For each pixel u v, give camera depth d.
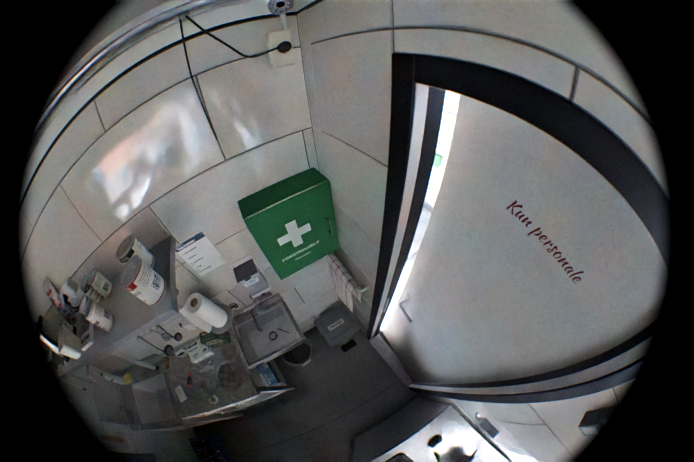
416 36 0.188
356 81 0.354
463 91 0.193
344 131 0.501
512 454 0.271
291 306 1.363
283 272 0.855
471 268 0.491
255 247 0.845
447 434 0.584
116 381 0.488
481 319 0.490
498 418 0.372
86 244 0.290
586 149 0.087
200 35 0.243
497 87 0.150
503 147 0.283
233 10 0.234
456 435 0.565
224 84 0.389
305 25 0.345
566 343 0.196
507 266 0.365
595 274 0.145
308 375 1.557
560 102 0.091
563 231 0.210
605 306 0.114
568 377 0.151
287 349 1.009
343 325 1.520
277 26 0.338
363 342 1.762
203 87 0.358
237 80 0.403
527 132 0.220
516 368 0.348
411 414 0.941
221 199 0.616
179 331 0.837
